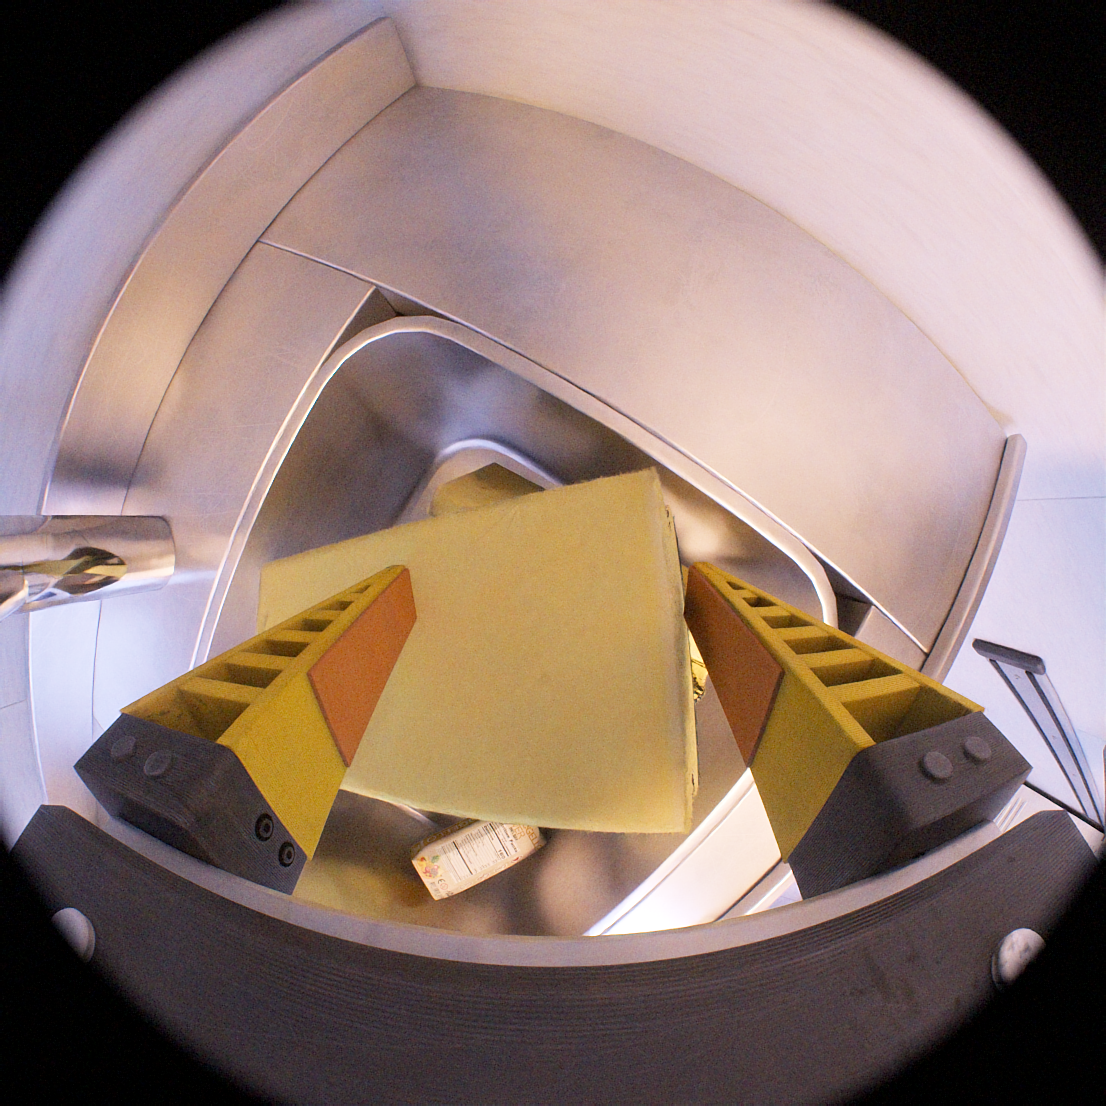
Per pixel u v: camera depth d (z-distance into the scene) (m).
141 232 0.094
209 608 0.167
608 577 0.088
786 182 0.132
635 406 0.155
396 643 0.089
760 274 0.149
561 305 0.153
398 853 0.277
